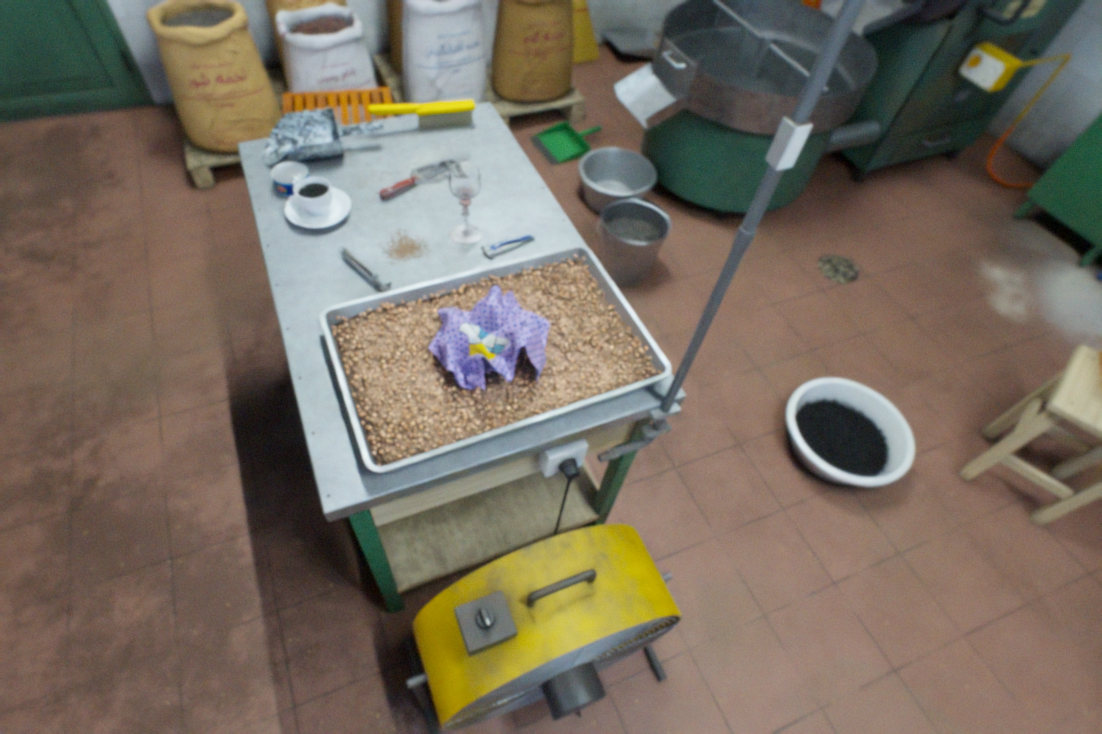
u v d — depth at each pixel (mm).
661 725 1564
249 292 2349
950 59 2546
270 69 3082
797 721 1589
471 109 1671
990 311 2529
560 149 3016
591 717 1565
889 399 2229
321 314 1215
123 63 2857
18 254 2392
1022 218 2912
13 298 2261
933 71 2563
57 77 2814
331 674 1588
